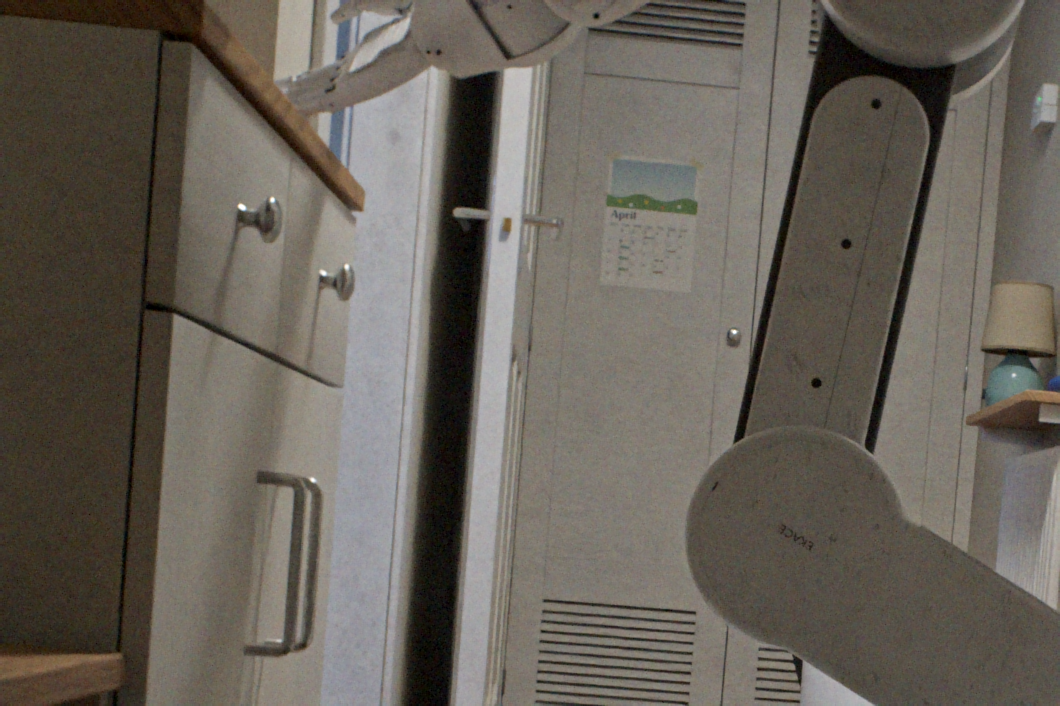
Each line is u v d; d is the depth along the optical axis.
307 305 1.759
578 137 4.949
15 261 1.291
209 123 1.355
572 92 4.943
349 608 3.087
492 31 1.780
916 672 1.488
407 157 3.063
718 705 5.038
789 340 1.514
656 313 4.989
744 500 1.485
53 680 1.142
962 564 1.485
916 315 5.037
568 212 4.956
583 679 5.014
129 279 1.297
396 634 3.118
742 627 1.489
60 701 1.160
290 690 1.828
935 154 1.521
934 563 1.485
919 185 1.511
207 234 1.375
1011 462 4.049
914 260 1.525
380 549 3.086
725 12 5.267
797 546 1.485
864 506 1.484
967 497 5.060
